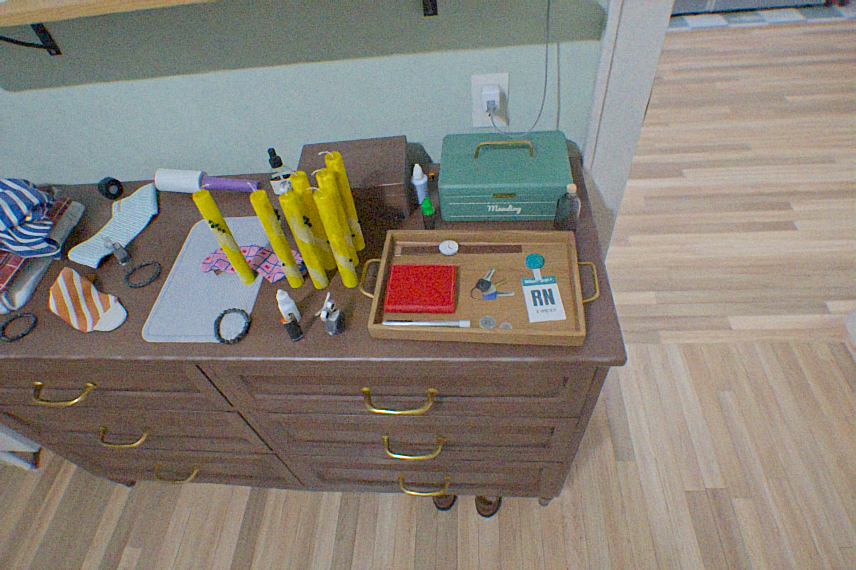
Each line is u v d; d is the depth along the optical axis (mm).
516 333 710
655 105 2532
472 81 915
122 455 1266
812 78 2532
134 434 1143
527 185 832
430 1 813
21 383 955
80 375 915
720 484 1345
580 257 825
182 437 1134
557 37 847
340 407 920
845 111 2326
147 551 1410
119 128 1057
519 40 856
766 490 1320
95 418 1078
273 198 1024
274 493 1479
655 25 802
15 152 1128
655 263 1870
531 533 1327
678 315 1711
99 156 1121
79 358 816
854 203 1944
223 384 887
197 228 988
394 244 888
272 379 863
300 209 727
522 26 837
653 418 1489
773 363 1553
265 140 1057
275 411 962
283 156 1087
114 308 867
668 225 1987
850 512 1259
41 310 895
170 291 883
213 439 1123
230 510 1461
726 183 2103
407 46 879
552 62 881
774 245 1857
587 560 1269
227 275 892
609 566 1254
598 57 857
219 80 955
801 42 2773
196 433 1088
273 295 851
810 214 1935
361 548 1353
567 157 866
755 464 1367
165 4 645
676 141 2324
